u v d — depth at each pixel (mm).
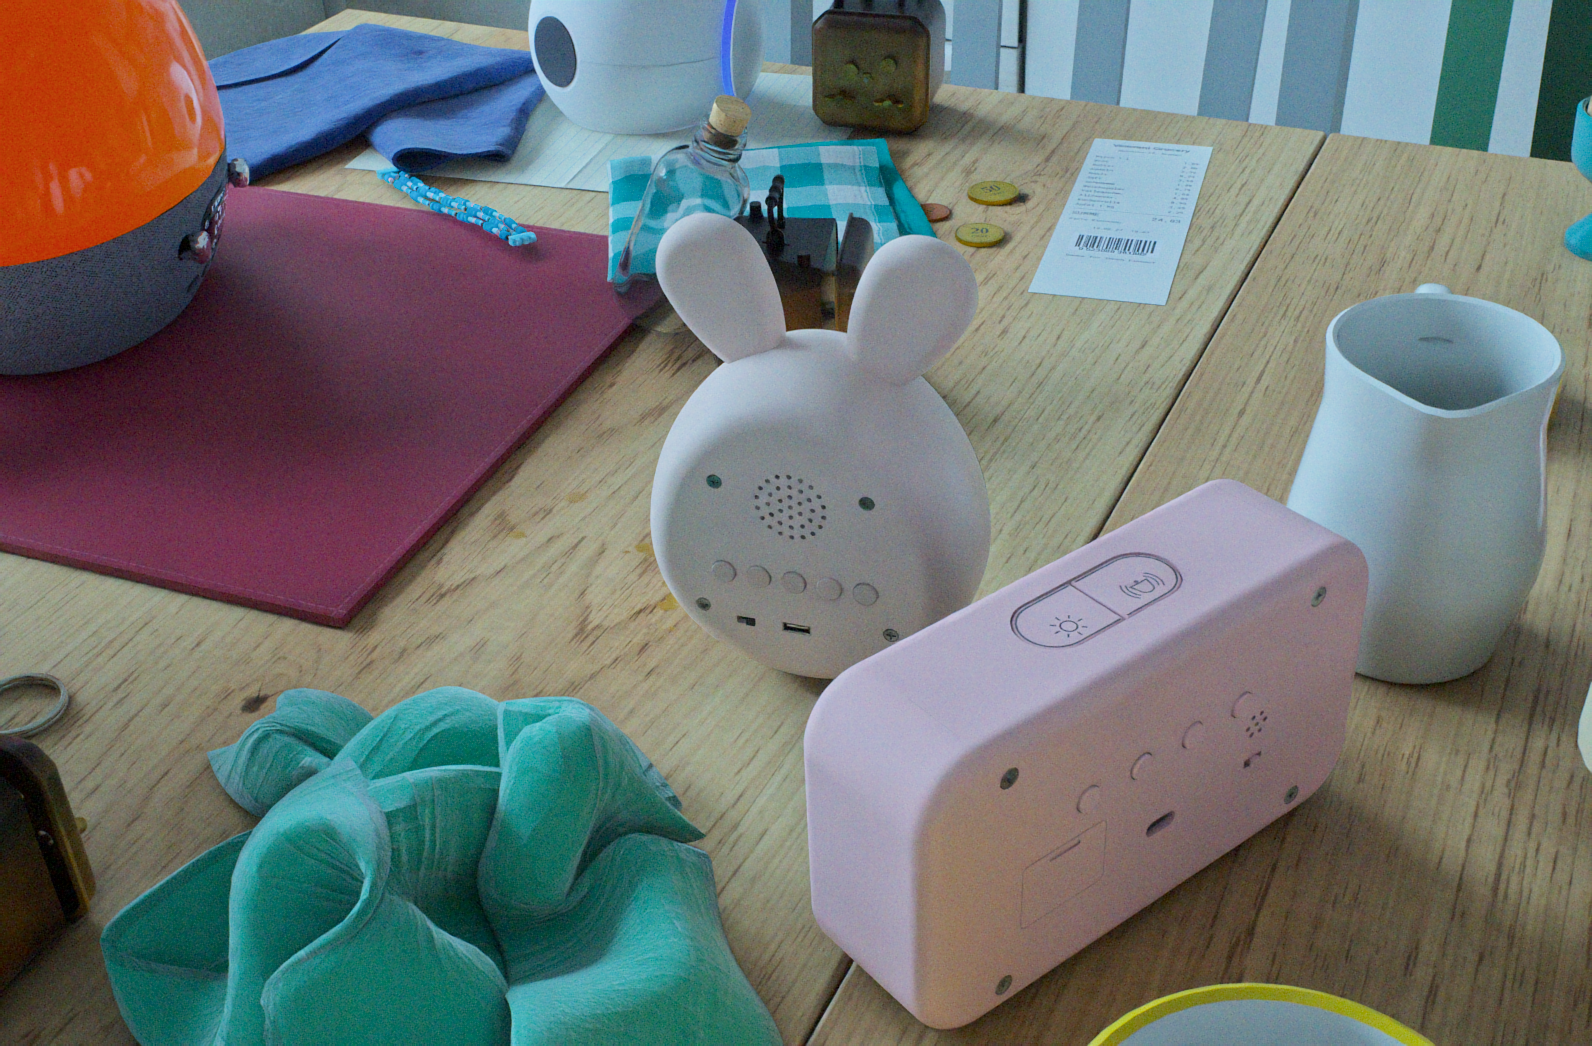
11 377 751
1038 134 933
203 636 607
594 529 650
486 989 434
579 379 734
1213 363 731
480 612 612
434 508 657
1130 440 686
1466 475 517
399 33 1036
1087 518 644
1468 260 798
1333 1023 338
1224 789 481
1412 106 2338
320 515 656
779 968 477
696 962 451
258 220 871
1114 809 451
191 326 782
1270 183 872
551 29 930
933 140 932
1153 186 874
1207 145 913
